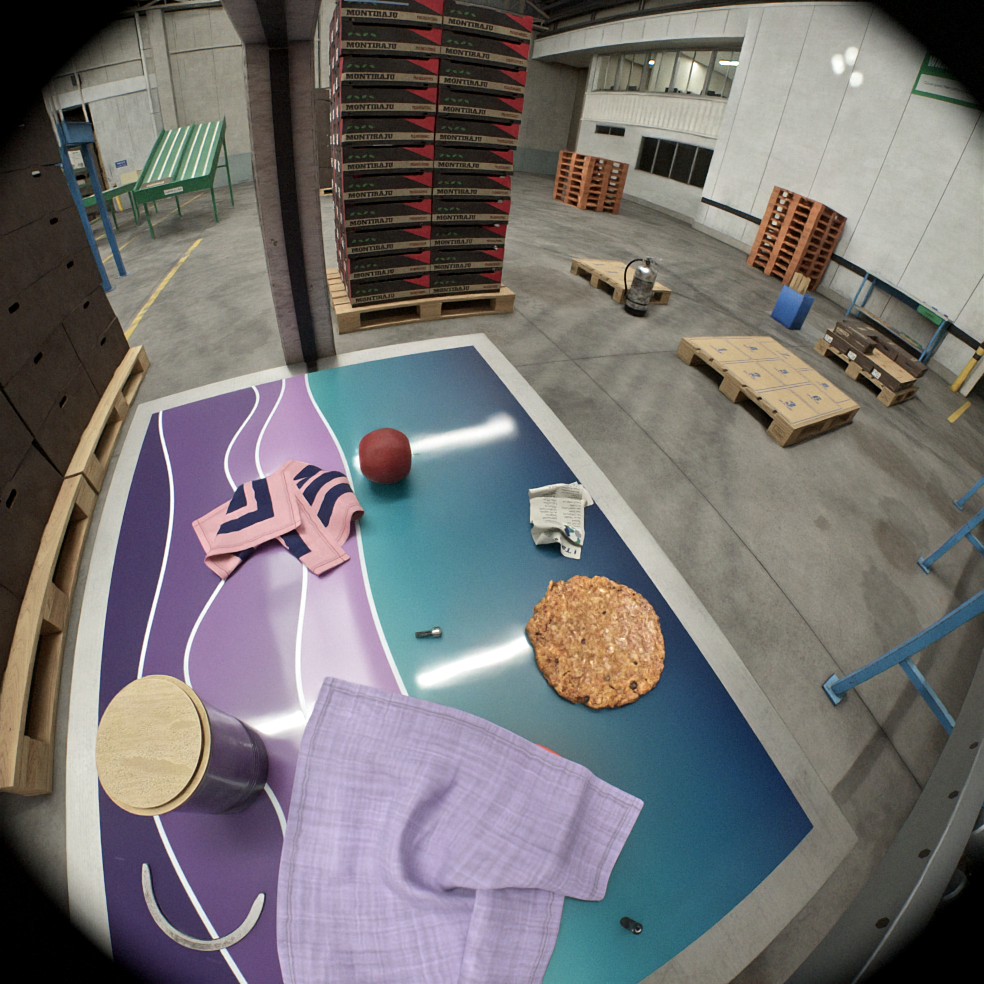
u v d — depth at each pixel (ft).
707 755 0.925
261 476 1.444
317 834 0.703
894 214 13.833
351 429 1.679
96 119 20.447
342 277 8.299
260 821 0.697
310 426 1.668
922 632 2.555
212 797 0.566
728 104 19.454
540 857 0.690
